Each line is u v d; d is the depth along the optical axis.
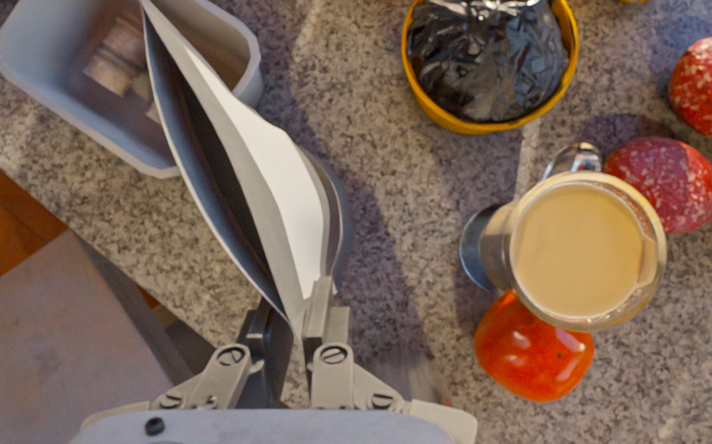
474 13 0.293
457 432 0.135
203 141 0.206
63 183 0.402
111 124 0.379
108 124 0.372
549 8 0.301
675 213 0.330
